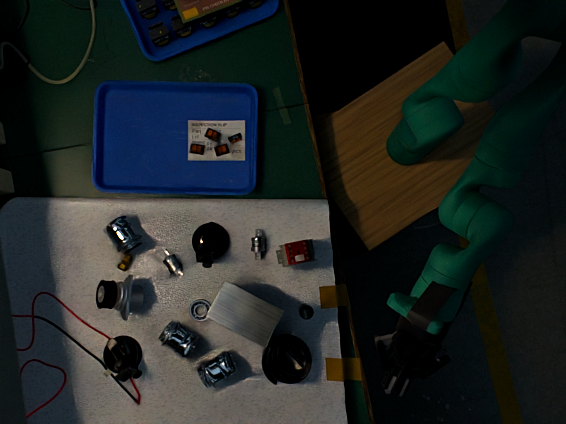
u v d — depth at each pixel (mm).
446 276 1024
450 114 1246
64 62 1527
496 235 978
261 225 1455
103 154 1502
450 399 2181
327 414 1415
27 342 1436
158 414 1419
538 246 2225
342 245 2071
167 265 1423
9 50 1530
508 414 2175
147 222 1457
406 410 2179
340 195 1563
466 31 2293
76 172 1503
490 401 2180
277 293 1441
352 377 1455
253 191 1495
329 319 1434
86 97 1519
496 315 2205
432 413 2178
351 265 2224
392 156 1546
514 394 2181
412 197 1561
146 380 1427
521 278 2215
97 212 1459
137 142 1505
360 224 1556
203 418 1417
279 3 1535
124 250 1402
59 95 1520
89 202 1457
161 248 1452
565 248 2223
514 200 2240
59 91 1520
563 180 2244
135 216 1459
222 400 1421
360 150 1572
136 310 1440
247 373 1426
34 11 1538
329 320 1434
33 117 1515
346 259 2226
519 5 884
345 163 1570
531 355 2192
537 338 2197
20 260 1453
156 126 1508
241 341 1431
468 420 2175
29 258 1453
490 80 1025
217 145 1501
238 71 1521
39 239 1457
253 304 1308
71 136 1511
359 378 1454
